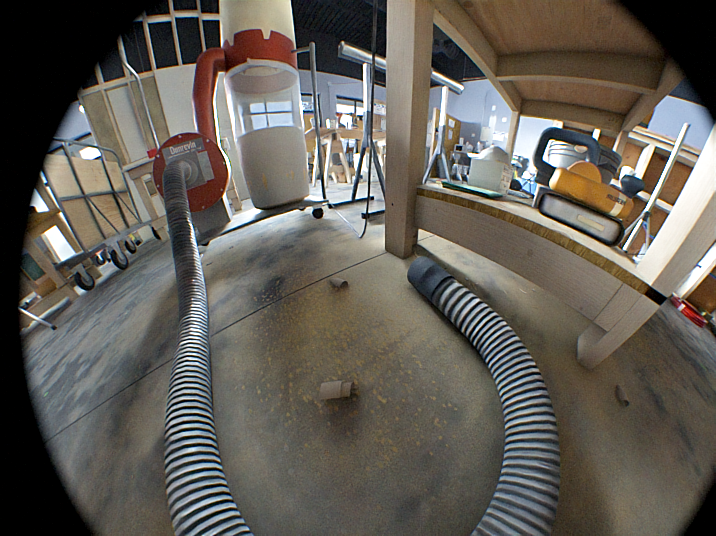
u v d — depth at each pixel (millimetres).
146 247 1102
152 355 219
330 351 281
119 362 178
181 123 1114
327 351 281
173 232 253
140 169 586
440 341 300
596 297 190
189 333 206
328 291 399
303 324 323
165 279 472
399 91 253
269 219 975
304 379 241
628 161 489
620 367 214
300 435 181
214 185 482
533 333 307
